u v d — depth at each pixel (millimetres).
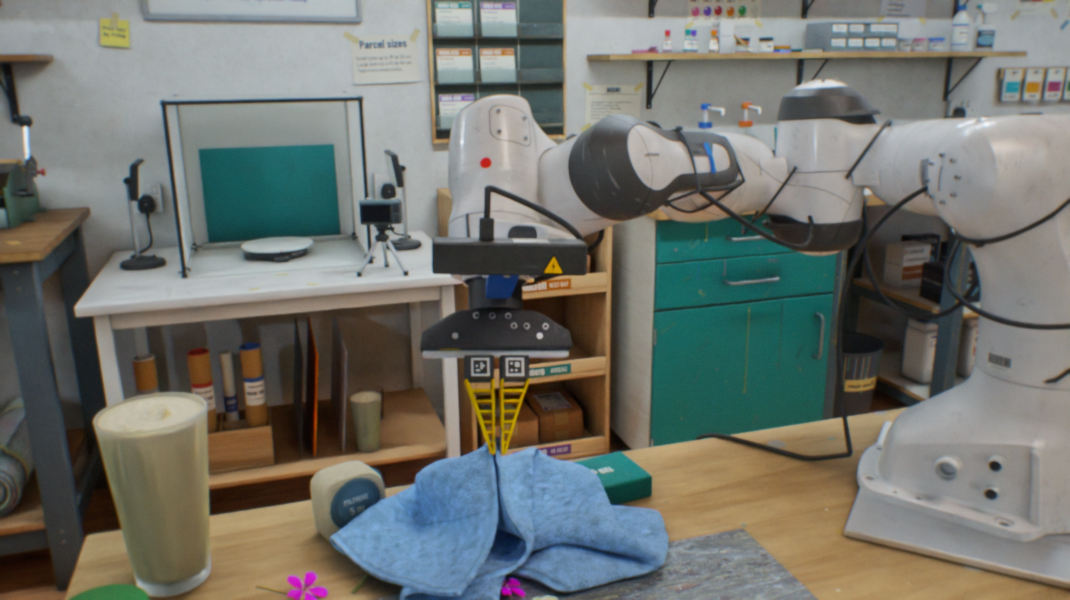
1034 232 749
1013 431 814
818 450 1012
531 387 3165
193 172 2595
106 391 2114
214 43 2574
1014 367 807
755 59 3140
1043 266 761
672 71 3051
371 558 768
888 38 3143
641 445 2739
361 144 2321
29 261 1958
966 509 841
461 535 760
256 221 2662
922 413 888
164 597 745
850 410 3069
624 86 3007
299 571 781
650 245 2537
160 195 2607
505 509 741
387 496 914
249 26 2591
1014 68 3488
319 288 2177
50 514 2147
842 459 989
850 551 804
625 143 781
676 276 2541
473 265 674
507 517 741
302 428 2642
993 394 826
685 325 2594
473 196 792
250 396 2343
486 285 769
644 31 2981
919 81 3384
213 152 2584
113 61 2503
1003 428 819
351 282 2213
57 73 2467
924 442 861
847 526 830
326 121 2676
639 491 899
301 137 2664
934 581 757
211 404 2321
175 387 2794
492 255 675
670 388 2634
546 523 793
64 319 2639
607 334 2740
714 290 2594
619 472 909
